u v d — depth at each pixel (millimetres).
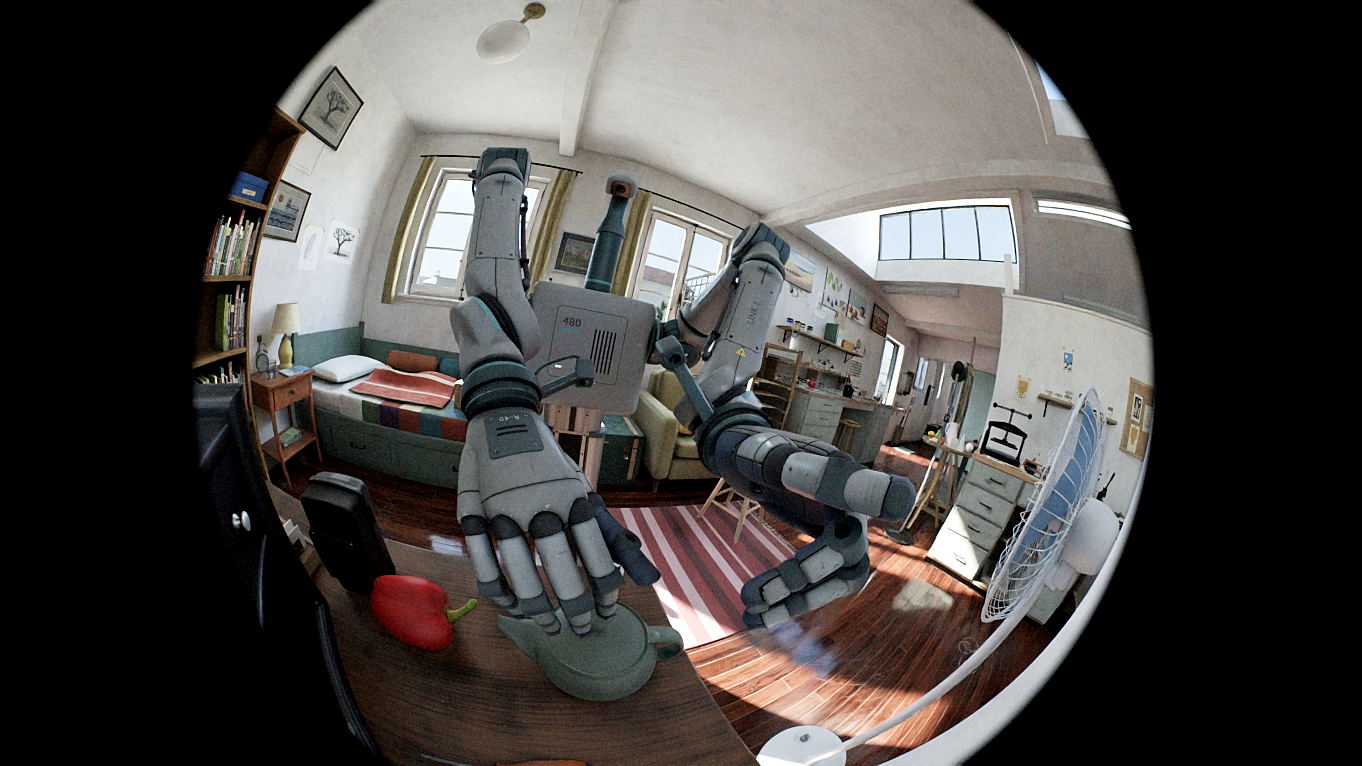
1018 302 1006
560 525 124
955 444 1514
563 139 1580
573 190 1960
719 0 387
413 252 1539
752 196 2306
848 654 636
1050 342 717
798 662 648
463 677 94
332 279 891
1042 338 797
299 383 546
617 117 1436
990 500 860
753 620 81
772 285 356
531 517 117
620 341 558
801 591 84
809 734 287
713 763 66
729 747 83
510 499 117
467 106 1042
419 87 606
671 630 181
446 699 62
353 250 1045
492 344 183
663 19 545
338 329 1062
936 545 1128
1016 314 1039
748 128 1359
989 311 2120
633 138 1702
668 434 1773
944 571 1013
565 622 158
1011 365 1108
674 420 1781
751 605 77
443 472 1197
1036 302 822
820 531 140
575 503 135
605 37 667
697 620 883
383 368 1232
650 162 2052
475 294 215
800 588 77
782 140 1381
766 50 656
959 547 956
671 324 640
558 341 517
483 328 181
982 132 379
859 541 74
